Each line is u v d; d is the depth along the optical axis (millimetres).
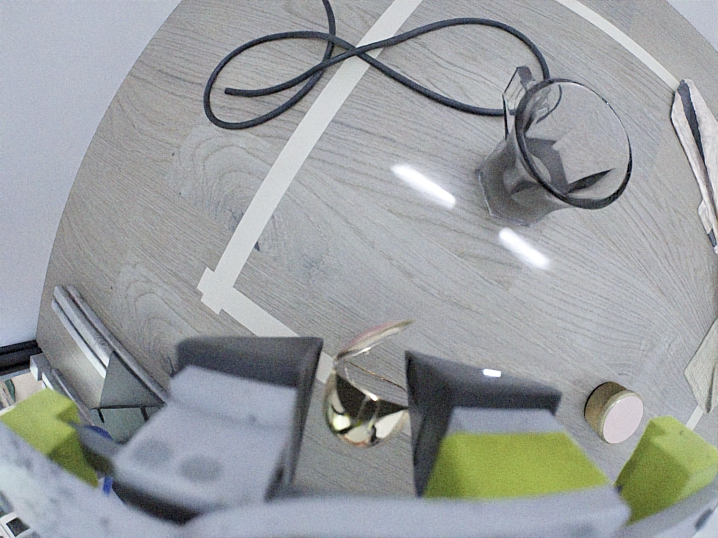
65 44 173
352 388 93
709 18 124
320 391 248
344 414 91
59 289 267
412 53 226
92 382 297
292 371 58
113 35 219
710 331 185
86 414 292
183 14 260
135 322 277
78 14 162
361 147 236
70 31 168
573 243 213
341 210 240
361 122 235
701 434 186
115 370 243
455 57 220
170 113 263
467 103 221
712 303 185
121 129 275
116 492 175
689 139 181
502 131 218
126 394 242
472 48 217
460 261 228
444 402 64
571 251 214
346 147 237
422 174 230
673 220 193
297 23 239
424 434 75
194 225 261
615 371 209
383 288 237
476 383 62
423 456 69
